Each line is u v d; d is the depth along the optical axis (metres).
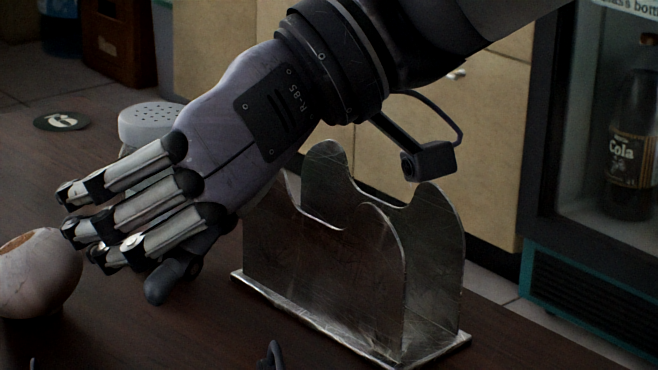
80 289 0.649
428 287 0.614
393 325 0.577
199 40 2.800
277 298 0.639
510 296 2.239
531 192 2.052
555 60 1.943
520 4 0.506
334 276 0.602
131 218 0.523
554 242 2.038
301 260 0.620
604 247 1.955
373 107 0.560
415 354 0.590
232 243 0.710
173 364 0.582
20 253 0.594
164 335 0.608
